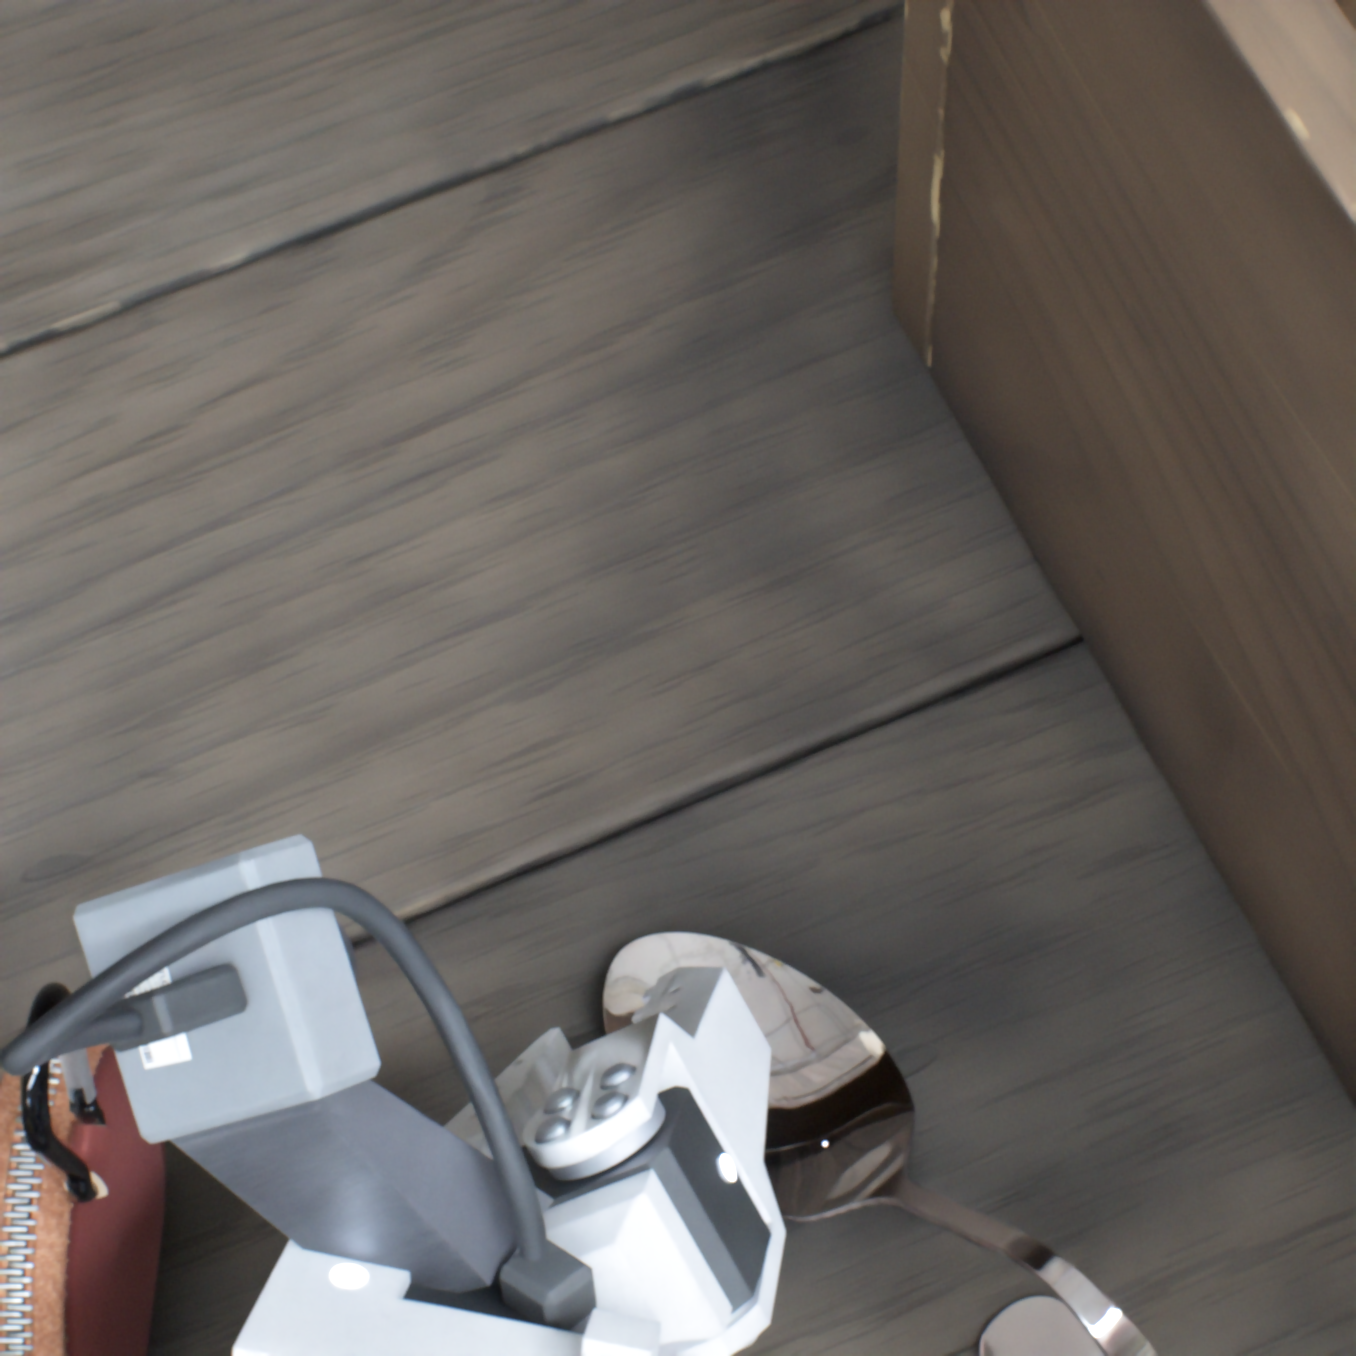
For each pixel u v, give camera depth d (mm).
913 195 782
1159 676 751
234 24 874
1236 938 759
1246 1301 723
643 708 786
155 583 803
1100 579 763
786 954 759
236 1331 724
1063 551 779
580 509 810
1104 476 735
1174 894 764
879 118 857
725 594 799
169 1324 725
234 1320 725
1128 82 641
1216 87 605
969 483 811
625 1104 576
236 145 857
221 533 809
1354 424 604
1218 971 755
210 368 829
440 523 809
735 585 800
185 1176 739
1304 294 603
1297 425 628
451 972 759
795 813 774
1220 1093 743
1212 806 751
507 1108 637
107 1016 519
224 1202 737
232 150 857
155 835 775
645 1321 546
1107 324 699
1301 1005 746
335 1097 540
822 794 776
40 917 767
